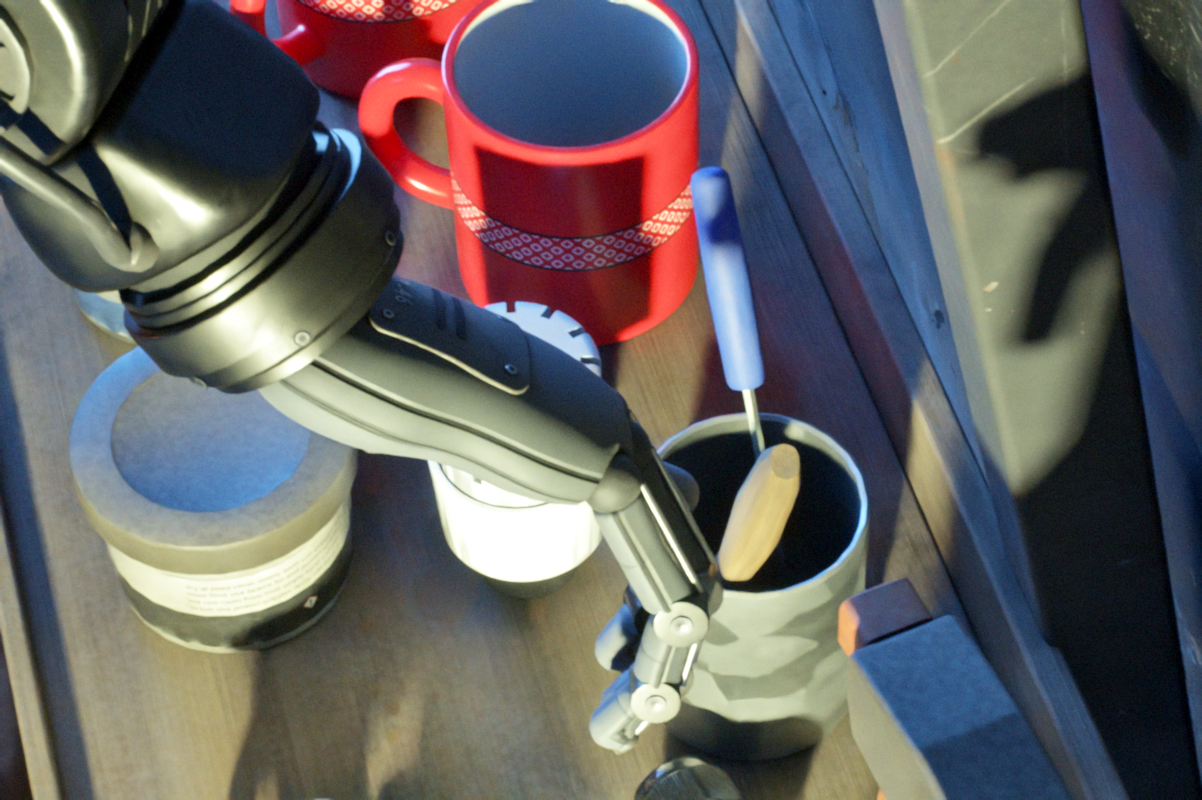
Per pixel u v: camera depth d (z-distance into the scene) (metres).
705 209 0.842
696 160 0.976
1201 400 0.815
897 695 0.610
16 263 1.035
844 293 0.996
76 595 0.947
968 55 0.678
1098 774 0.856
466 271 1.008
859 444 0.976
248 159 0.633
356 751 0.909
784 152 1.033
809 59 1.558
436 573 0.949
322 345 0.651
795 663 0.865
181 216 0.627
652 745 0.907
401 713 0.917
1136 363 0.789
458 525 0.906
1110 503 0.832
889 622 0.624
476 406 0.669
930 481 0.942
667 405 0.988
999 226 0.727
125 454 0.899
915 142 0.733
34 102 0.608
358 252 0.645
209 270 0.641
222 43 0.650
